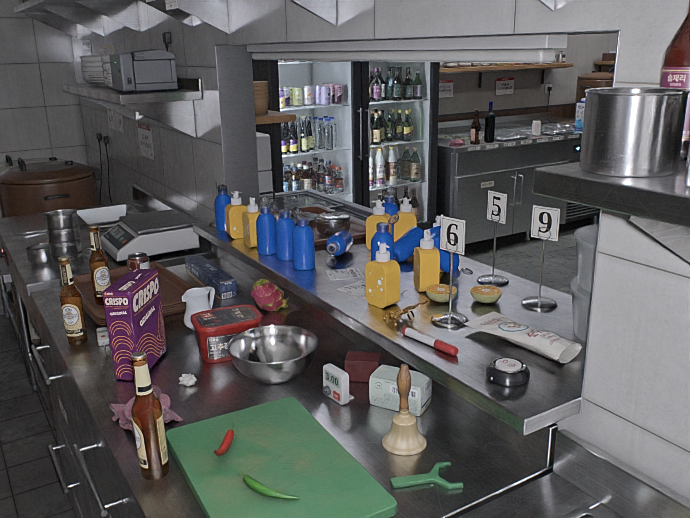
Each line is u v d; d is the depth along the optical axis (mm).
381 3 1371
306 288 1621
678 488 972
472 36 1164
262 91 2436
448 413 1345
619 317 1008
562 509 1062
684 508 944
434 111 4747
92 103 3815
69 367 1575
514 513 1055
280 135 4166
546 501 1081
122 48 3083
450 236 1362
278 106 4110
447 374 1187
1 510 2396
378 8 1382
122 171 3491
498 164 5081
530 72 6018
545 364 1213
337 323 1726
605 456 1059
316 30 1605
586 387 1086
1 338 3845
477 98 5770
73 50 4004
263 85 2434
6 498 2460
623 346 1011
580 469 1099
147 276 1535
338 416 1342
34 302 2000
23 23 3854
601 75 5860
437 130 4804
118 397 1433
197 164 2488
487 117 4956
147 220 2469
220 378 1507
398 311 1436
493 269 1631
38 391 3234
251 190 2339
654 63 890
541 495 1096
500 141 5076
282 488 1094
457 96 5650
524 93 6044
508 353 1260
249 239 1947
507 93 5920
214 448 1208
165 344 1634
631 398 1015
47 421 2969
